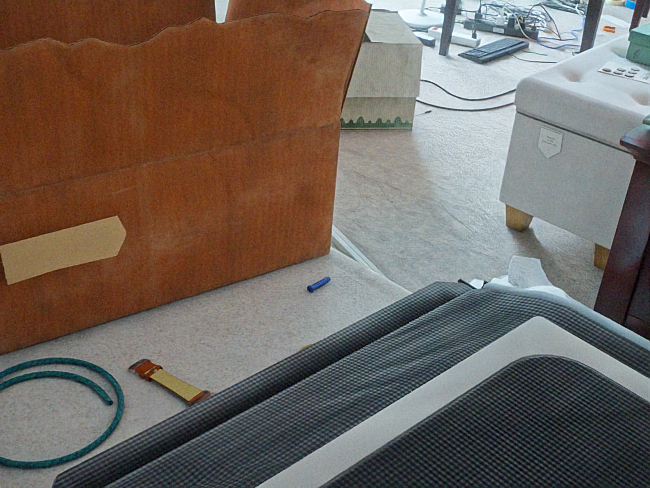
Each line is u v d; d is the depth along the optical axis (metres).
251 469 0.386
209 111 0.755
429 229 2.477
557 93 2.216
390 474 0.375
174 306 0.835
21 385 0.725
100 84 0.681
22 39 0.893
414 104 3.002
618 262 1.940
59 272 0.742
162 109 0.726
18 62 0.634
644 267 1.914
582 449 0.396
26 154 0.676
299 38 0.765
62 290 0.752
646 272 1.915
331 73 0.811
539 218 2.394
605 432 0.407
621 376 0.446
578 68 2.372
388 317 0.532
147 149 0.739
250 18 0.728
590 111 2.164
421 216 2.538
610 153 2.177
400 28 3.025
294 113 0.812
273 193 0.836
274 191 0.836
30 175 0.688
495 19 4.293
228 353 0.780
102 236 0.747
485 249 2.403
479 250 2.397
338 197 2.603
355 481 0.370
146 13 0.959
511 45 3.883
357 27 0.779
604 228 2.265
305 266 0.911
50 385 0.728
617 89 2.257
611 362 0.455
